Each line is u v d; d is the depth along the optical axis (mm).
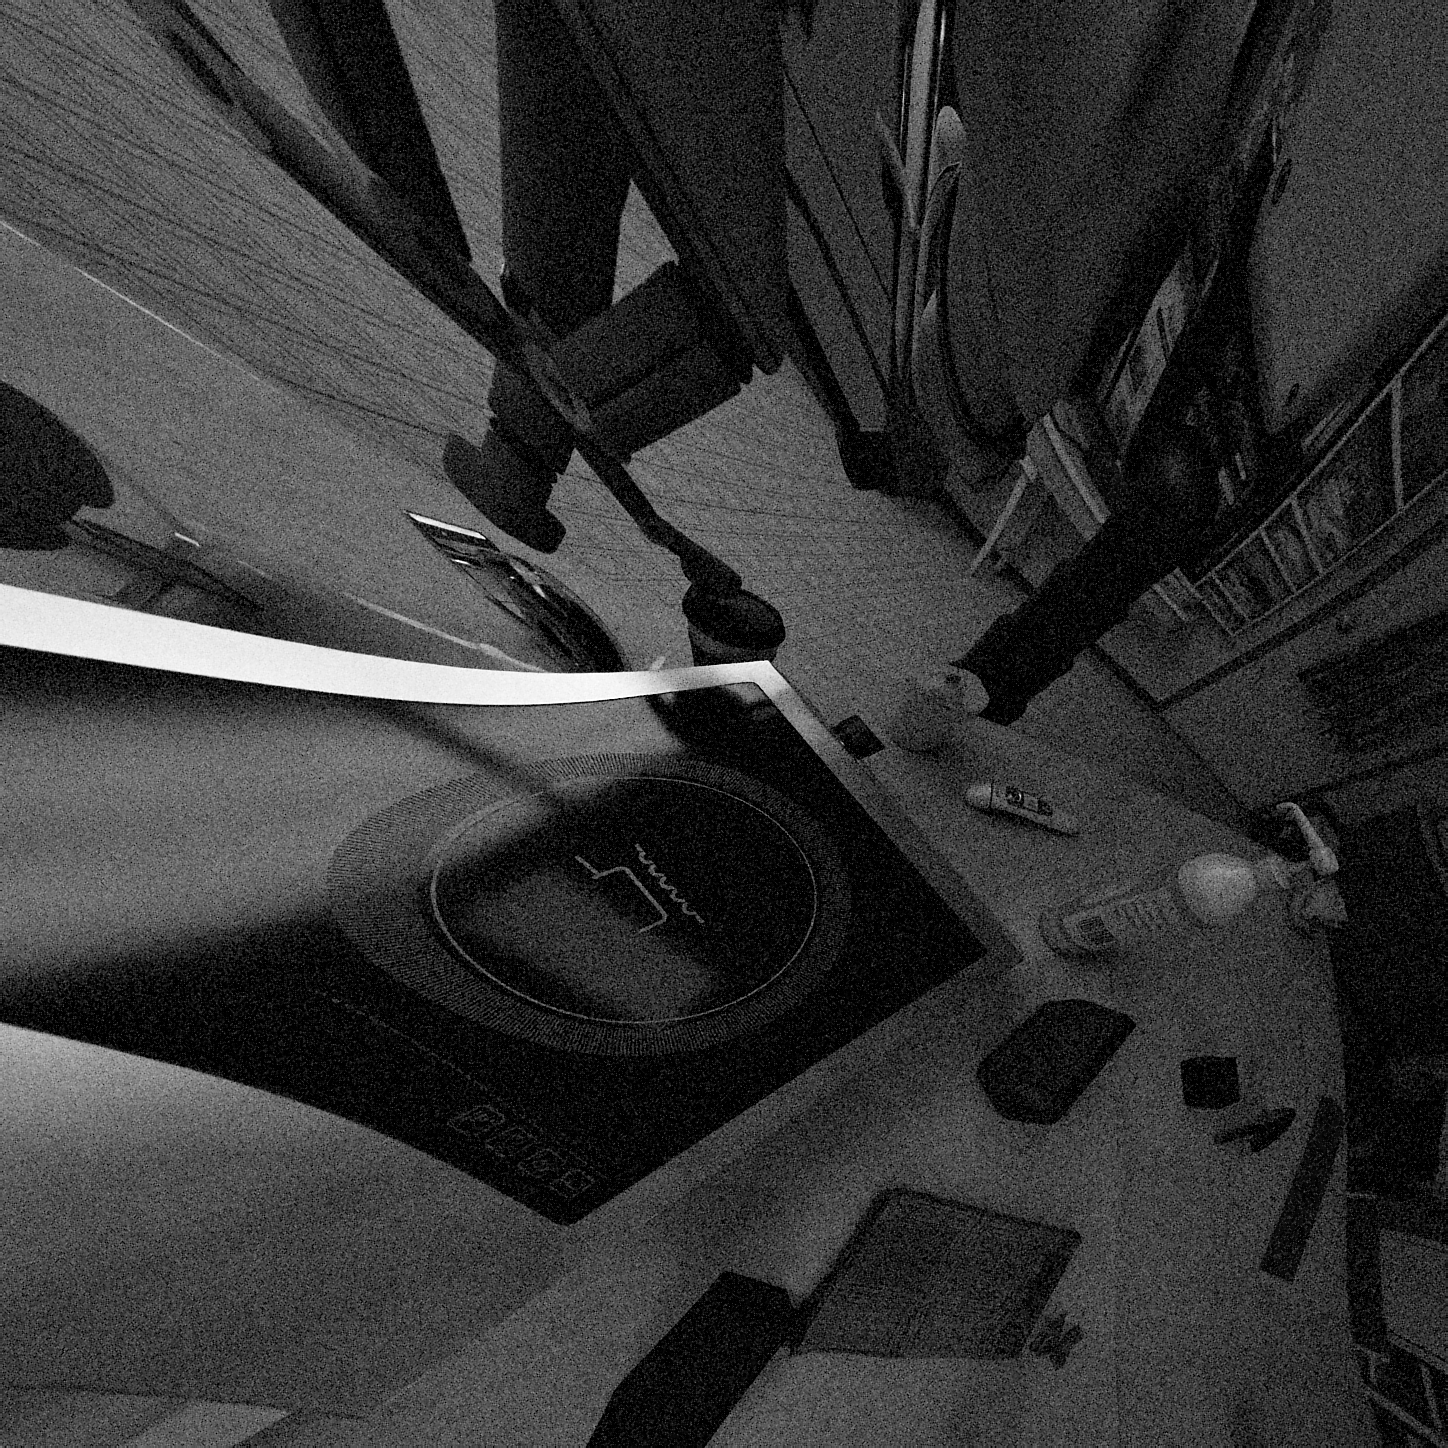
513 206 162
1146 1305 461
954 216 212
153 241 727
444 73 1016
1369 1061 1046
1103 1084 493
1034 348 167
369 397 781
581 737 189
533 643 262
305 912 135
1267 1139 549
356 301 818
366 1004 136
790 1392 255
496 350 159
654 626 309
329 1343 126
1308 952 912
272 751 141
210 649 143
